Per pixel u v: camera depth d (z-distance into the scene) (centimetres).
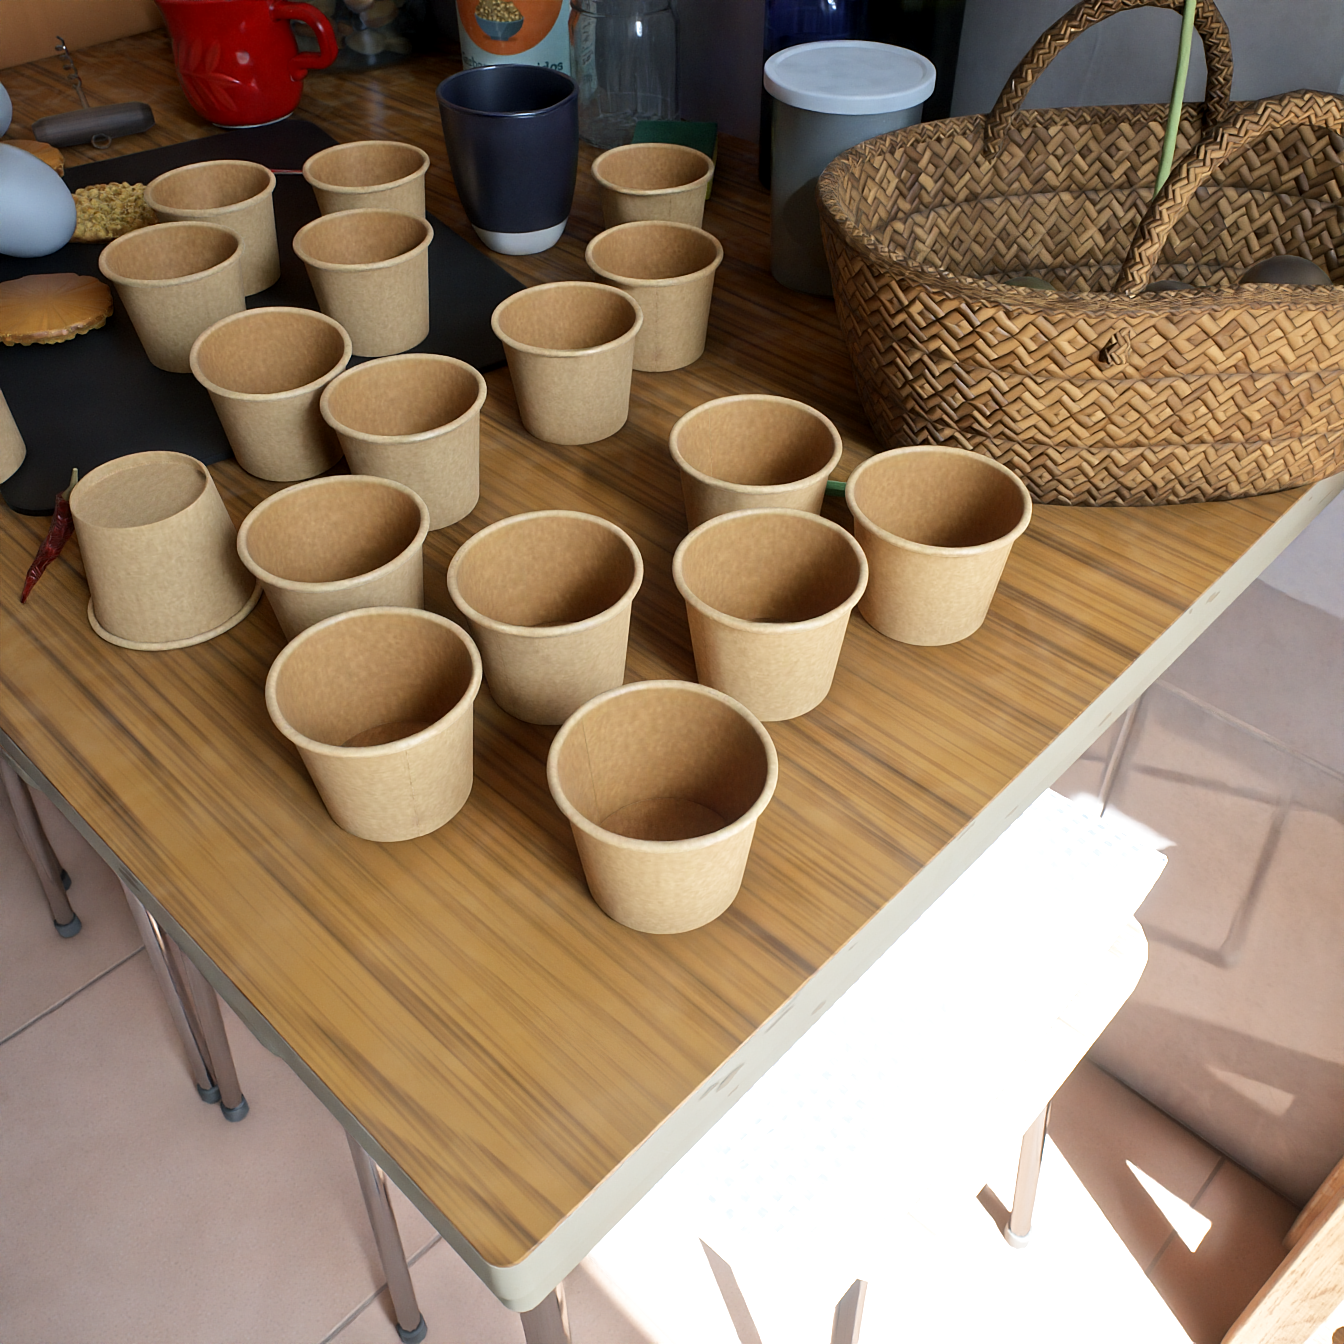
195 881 44.2
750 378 68.6
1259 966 100.4
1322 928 94.0
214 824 46.1
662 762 45.0
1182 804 97.5
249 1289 107.2
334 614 48.5
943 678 51.4
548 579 51.9
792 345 71.2
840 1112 69.5
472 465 58.3
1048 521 59.0
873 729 49.3
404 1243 109.9
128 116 93.8
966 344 53.5
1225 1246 109.1
